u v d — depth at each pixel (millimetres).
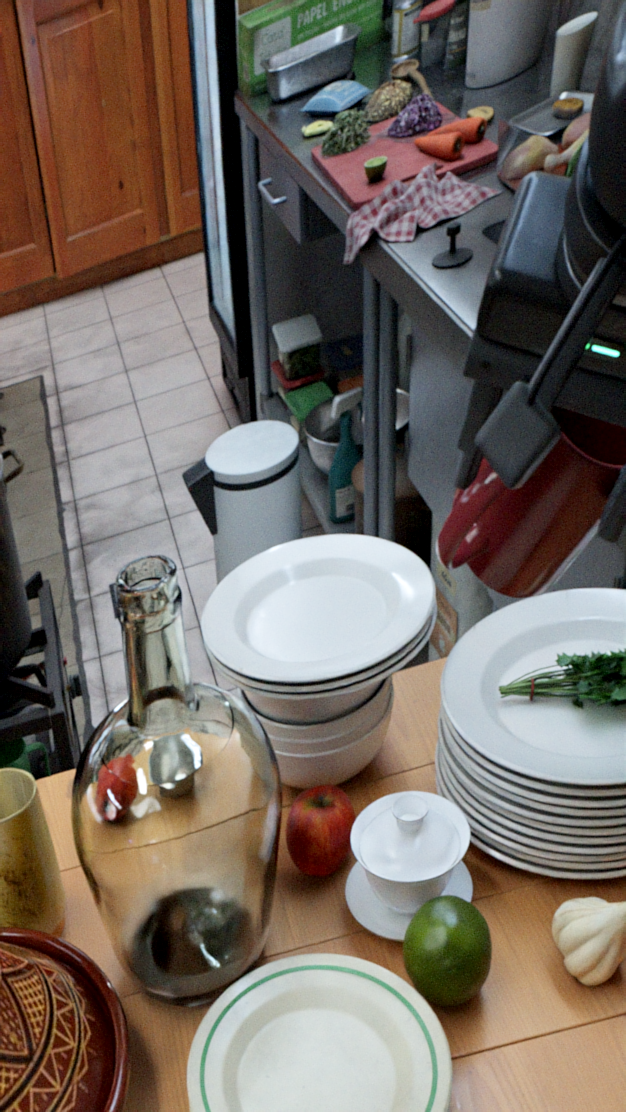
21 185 5086
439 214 1964
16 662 2139
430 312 1773
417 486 2032
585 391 463
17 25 4851
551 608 960
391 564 979
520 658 947
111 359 4682
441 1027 752
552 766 827
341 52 2781
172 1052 866
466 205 1986
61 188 5050
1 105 4901
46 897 947
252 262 3392
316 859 928
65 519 3768
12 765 2272
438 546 588
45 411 4467
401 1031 763
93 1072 786
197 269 5200
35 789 908
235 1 3035
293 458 2678
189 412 4115
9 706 2230
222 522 2769
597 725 868
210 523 2791
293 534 2781
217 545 2838
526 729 885
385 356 2182
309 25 2899
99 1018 829
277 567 1025
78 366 4722
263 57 2917
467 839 846
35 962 827
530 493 563
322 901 937
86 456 4075
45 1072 759
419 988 813
